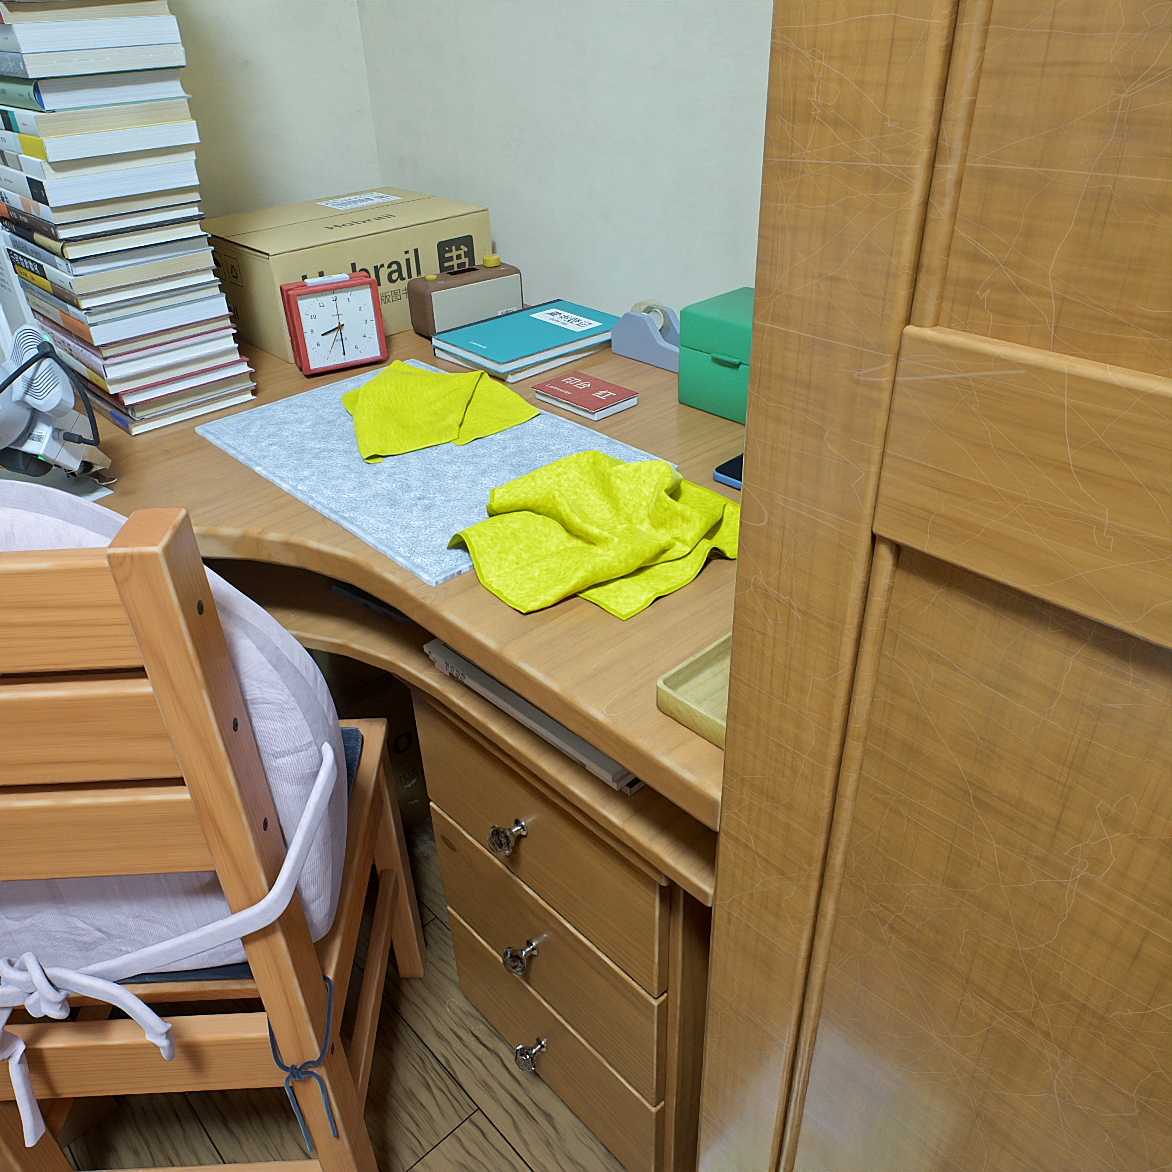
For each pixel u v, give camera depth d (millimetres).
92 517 616
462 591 743
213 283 1020
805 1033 528
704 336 984
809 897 473
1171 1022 353
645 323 1132
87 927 784
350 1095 893
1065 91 260
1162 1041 360
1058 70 260
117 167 914
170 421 1045
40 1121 787
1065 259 277
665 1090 949
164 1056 746
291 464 939
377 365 1185
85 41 859
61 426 835
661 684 604
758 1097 588
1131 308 269
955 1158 481
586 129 1185
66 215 901
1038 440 296
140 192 932
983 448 311
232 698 633
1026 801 363
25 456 836
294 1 1359
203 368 1044
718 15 990
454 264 1308
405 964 1303
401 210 1309
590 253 1265
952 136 282
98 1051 809
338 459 946
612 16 1089
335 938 870
